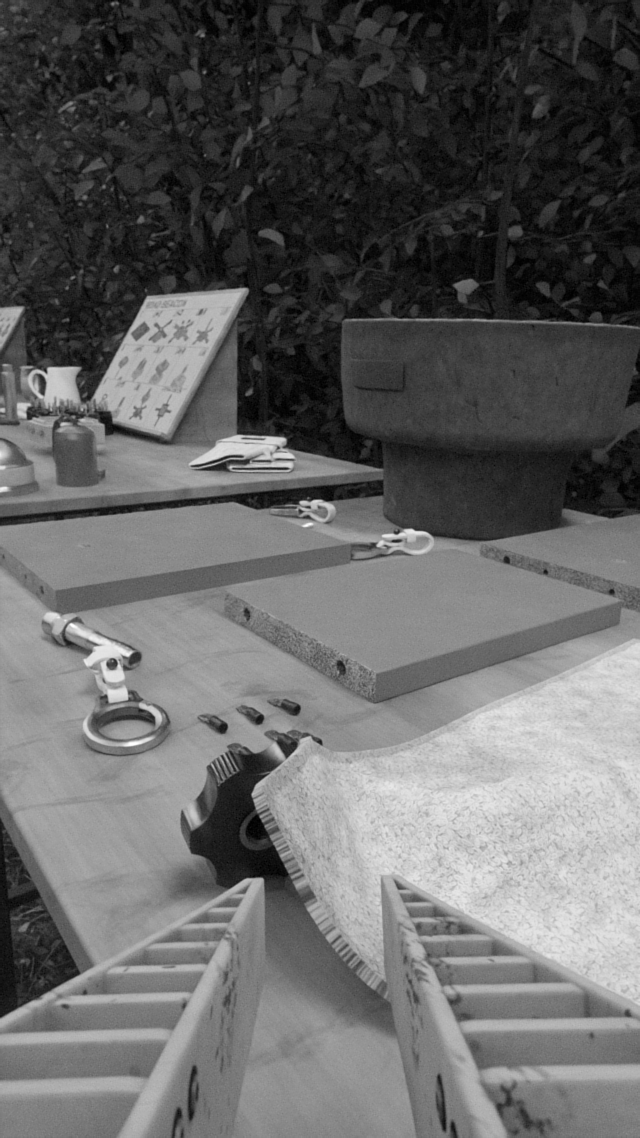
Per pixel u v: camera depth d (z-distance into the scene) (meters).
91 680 0.402
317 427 3.037
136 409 1.484
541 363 0.637
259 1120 0.177
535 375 0.641
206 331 1.406
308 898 0.204
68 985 0.092
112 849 0.269
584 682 0.411
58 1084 0.066
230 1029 0.102
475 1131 0.057
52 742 0.339
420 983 0.090
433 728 0.363
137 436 1.476
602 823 0.251
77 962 0.236
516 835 0.241
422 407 0.671
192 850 0.238
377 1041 0.198
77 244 3.459
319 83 2.016
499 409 0.651
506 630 0.446
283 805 0.215
